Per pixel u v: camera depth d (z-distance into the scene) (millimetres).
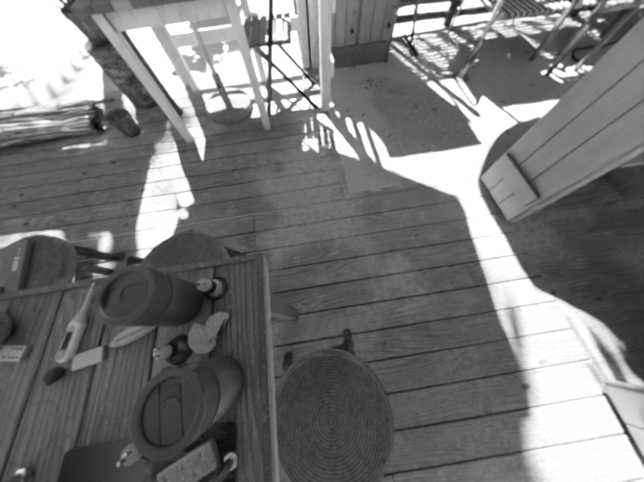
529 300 1037
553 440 830
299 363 577
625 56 677
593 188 1156
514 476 795
